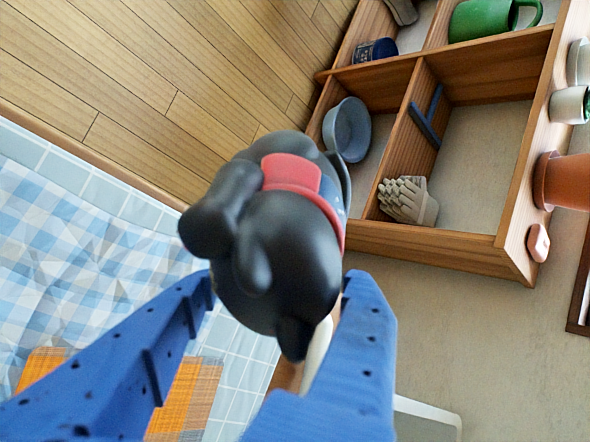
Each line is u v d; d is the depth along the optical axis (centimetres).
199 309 11.1
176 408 35.3
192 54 119.1
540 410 91.7
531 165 91.1
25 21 90.7
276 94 142.7
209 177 127.0
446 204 127.3
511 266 92.8
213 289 10.9
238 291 9.3
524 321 100.9
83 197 28.6
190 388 36.1
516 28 139.3
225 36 126.2
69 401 7.2
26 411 7.0
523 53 109.8
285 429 5.2
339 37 162.6
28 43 91.4
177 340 10.0
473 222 119.5
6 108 27.8
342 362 7.9
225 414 39.5
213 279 9.8
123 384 7.7
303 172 11.8
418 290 121.0
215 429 38.8
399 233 103.9
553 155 97.7
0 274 25.7
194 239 8.7
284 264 9.0
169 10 113.0
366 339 8.6
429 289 119.0
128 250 31.1
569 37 101.2
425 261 119.2
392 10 168.6
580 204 88.8
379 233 110.4
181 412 35.7
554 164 91.8
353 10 166.9
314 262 9.2
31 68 92.2
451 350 108.3
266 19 136.5
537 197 93.1
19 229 26.1
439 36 129.3
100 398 7.2
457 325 110.1
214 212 8.7
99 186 29.3
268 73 139.3
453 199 126.5
